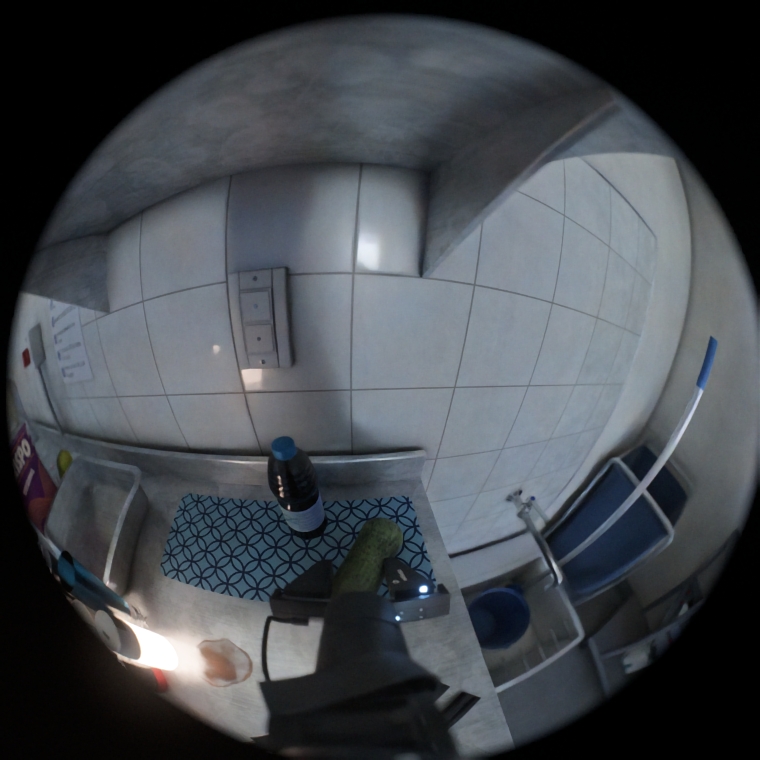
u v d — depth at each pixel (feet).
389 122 0.308
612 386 1.457
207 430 1.015
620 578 1.221
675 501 1.341
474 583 2.078
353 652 0.228
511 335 1.043
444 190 0.555
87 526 0.380
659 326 1.288
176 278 0.633
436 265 0.731
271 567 0.759
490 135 0.275
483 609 2.322
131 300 0.589
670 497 1.474
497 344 1.056
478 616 2.229
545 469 1.811
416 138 0.382
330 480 1.199
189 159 0.256
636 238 0.779
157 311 0.668
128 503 0.582
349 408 1.096
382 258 0.788
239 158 0.379
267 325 0.781
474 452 1.429
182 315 0.717
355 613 0.357
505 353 1.090
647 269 0.915
